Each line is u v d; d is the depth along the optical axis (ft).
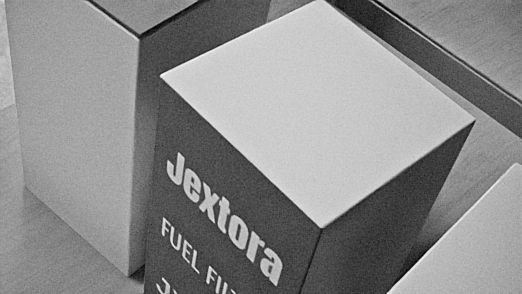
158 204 0.988
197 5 0.938
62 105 1.081
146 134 1.017
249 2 1.029
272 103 0.841
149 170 1.083
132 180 1.063
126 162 1.046
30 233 1.262
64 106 1.079
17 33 1.058
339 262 0.856
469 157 1.531
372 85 0.885
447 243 0.755
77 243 1.264
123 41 0.902
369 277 0.996
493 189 0.810
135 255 1.211
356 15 1.872
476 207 0.790
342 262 0.864
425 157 0.829
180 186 0.921
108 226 1.186
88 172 1.136
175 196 0.942
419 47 1.783
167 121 0.875
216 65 0.865
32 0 0.988
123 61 0.924
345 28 0.943
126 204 1.110
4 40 5.954
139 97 0.951
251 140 0.801
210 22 0.980
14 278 1.205
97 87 0.994
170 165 0.916
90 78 0.994
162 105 0.867
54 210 1.289
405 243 1.015
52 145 1.167
